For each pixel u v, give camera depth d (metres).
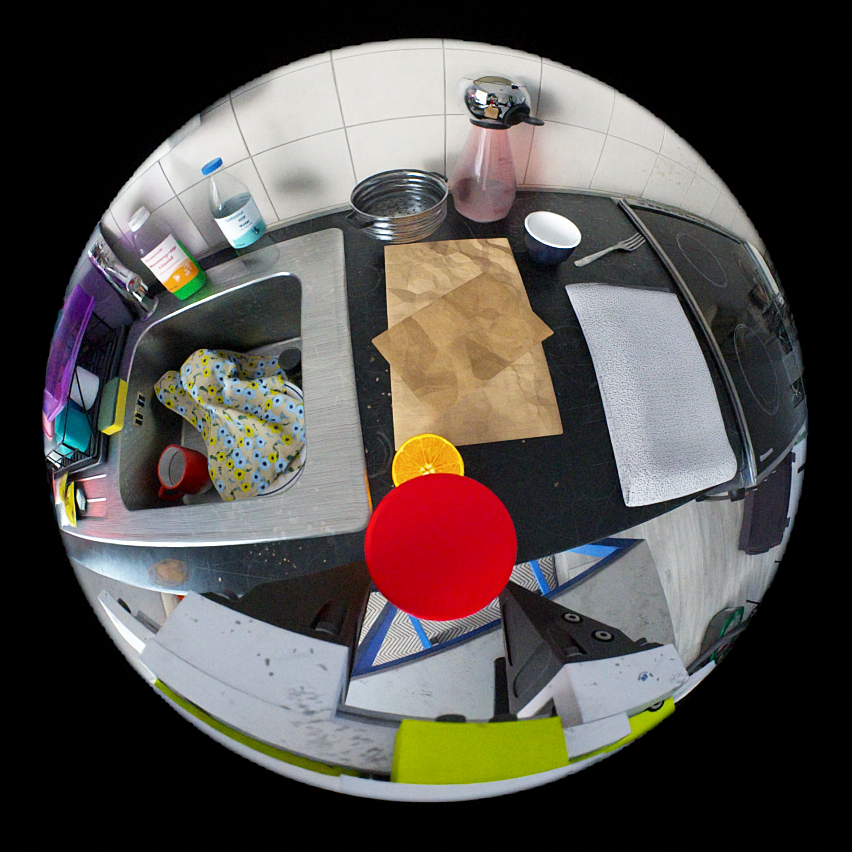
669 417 0.332
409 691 0.301
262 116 0.259
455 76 0.257
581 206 0.483
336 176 0.419
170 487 0.418
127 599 0.736
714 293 0.404
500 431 0.353
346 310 0.410
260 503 0.336
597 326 0.375
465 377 0.374
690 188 0.411
